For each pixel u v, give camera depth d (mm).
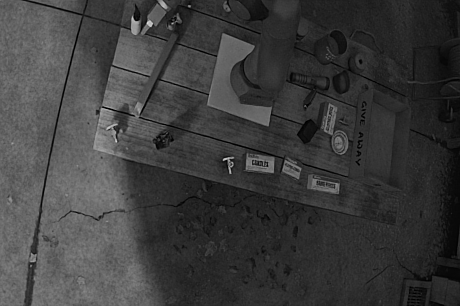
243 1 859
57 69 2057
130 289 2085
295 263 2409
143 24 1435
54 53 2057
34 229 1945
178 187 2223
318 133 1629
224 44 1518
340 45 1614
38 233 1950
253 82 1380
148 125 1411
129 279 2089
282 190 1554
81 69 2102
